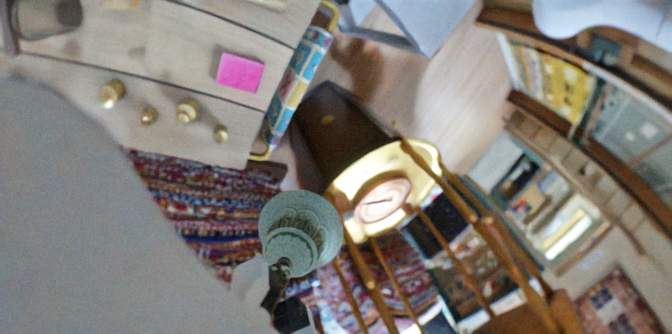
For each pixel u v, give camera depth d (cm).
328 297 164.4
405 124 176.9
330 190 70.8
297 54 44.0
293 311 9.4
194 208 88.3
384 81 138.8
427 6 43.1
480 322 226.9
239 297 5.4
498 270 229.4
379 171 73.5
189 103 29.8
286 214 17.3
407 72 139.1
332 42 108.0
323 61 114.8
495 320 54.4
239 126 39.7
